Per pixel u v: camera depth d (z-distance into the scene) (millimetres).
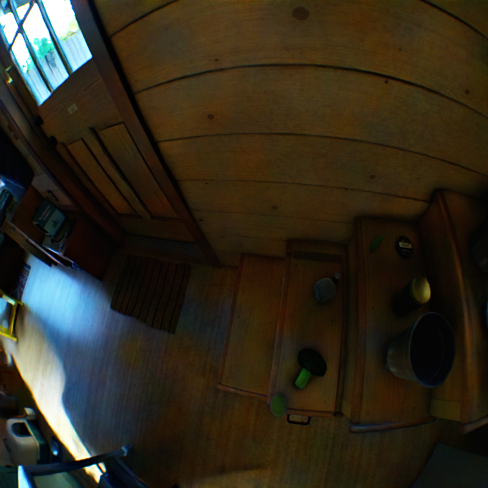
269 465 732
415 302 412
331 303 740
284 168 590
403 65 272
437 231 485
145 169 867
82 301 1311
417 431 637
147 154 604
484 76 178
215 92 431
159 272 1333
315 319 723
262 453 770
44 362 1050
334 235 810
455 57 197
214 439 827
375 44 265
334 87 367
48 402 868
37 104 523
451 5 125
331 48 302
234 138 536
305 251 855
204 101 454
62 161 849
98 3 219
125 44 322
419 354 424
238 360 860
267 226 856
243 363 851
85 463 425
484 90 199
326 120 437
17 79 362
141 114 496
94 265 1296
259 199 728
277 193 684
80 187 1026
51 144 706
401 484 500
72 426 803
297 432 804
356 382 450
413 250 585
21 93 433
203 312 1176
